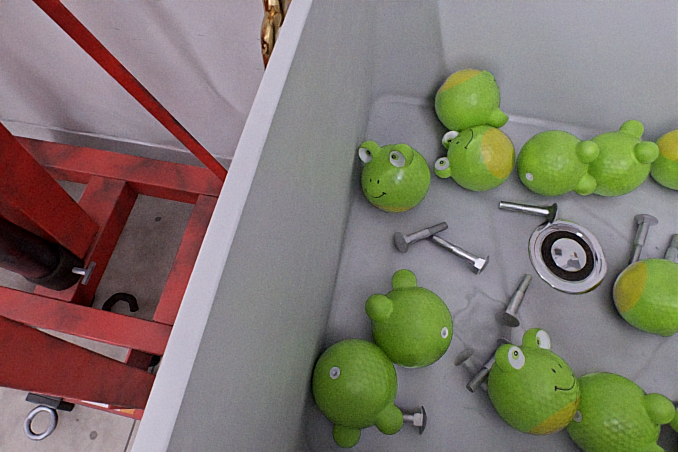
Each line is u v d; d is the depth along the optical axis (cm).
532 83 46.9
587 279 42.7
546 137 42.4
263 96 12.9
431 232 43.7
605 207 46.6
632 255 43.2
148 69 79.3
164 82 82.1
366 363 32.1
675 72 41.6
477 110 43.7
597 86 45.3
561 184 41.9
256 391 16.0
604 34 39.8
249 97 81.5
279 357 19.5
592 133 51.1
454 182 47.7
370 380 31.3
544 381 31.1
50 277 73.8
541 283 42.5
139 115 94.9
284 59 13.6
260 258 13.8
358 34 29.7
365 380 31.2
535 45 42.6
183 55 73.9
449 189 47.2
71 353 45.1
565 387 30.7
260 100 12.8
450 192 47.1
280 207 15.3
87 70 83.0
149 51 74.6
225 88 80.3
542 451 35.7
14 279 97.7
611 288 42.3
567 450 35.7
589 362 39.1
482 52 44.7
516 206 45.1
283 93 13.4
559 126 51.4
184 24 67.1
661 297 35.0
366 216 45.6
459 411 37.1
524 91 48.2
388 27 43.8
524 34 41.7
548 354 33.1
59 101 95.8
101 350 91.0
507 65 45.5
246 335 13.5
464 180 43.6
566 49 42.2
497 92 44.2
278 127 13.4
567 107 48.9
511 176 48.2
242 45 69.1
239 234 11.3
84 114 99.1
